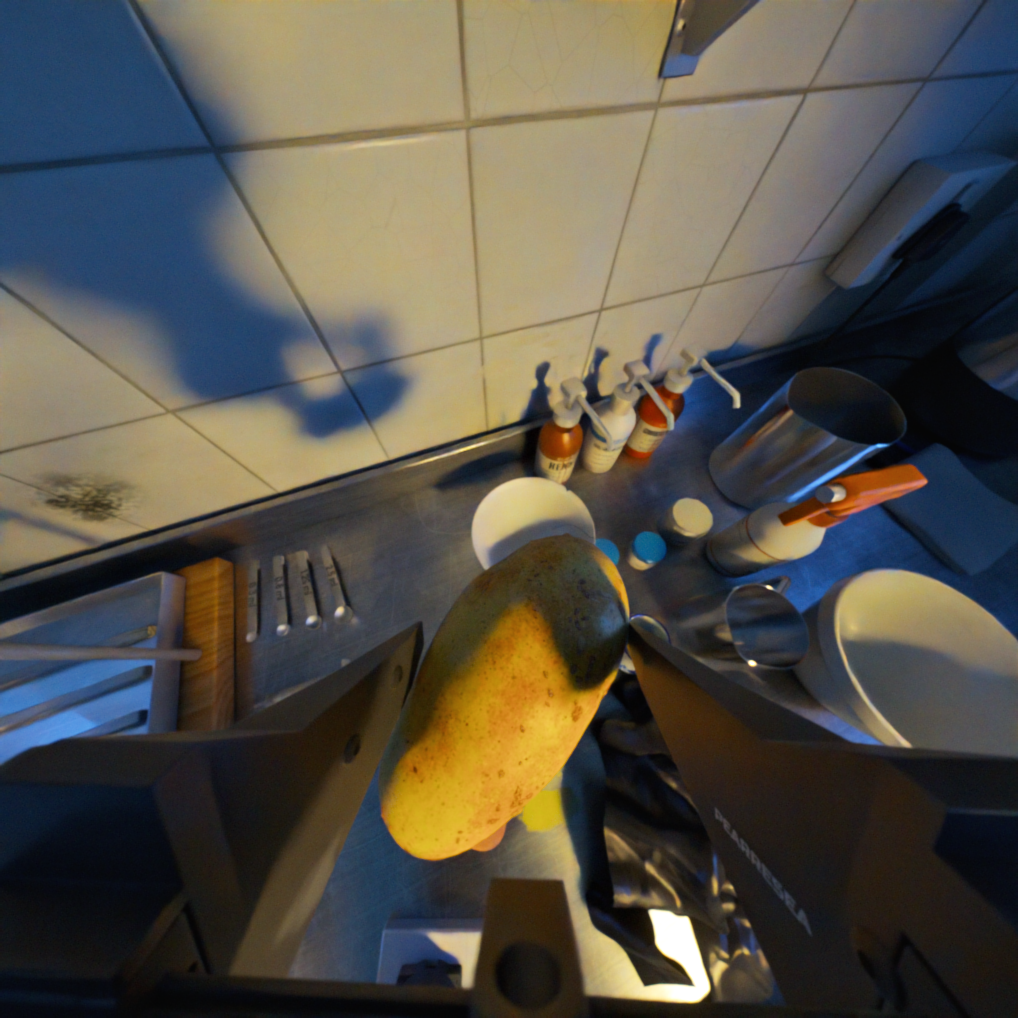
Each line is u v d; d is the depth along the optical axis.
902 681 0.365
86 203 0.175
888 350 0.682
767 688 0.380
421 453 0.462
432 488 0.499
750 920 0.063
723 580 0.440
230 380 0.280
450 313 0.304
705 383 0.553
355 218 0.222
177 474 0.338
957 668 0.335
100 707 0.330
